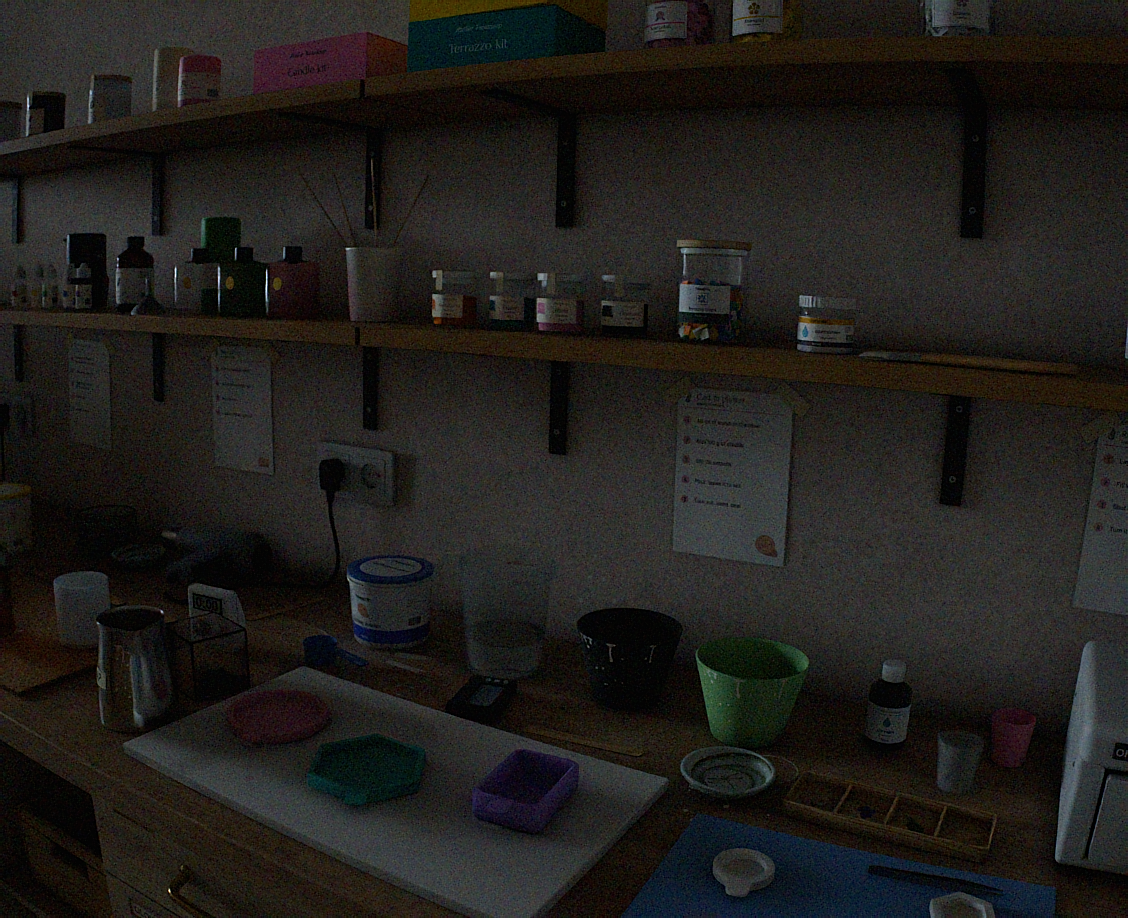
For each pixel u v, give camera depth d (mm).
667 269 1197
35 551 1613
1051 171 962
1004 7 957
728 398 1179
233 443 1617
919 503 1083
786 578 1175
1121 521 971
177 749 940
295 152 1469
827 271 1100
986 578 1055
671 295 1199
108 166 1708
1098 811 745
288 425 1548
